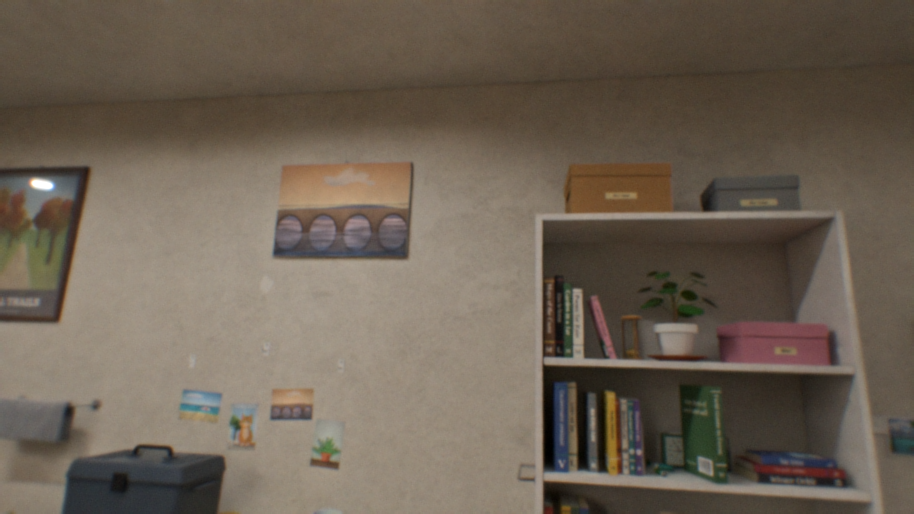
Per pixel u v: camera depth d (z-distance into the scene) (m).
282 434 1.710
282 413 1.725
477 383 1.656
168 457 1.474
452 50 1.694
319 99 1.979
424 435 1.643
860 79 1.695
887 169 1.620
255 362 1.780
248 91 1.996
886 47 1.605
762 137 1.700
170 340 1.844
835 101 1.691
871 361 1.507
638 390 1.563
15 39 1.714
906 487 1.425
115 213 1.997
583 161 1.770
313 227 1.839
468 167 1.827
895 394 1.479
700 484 1.243
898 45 1.594
